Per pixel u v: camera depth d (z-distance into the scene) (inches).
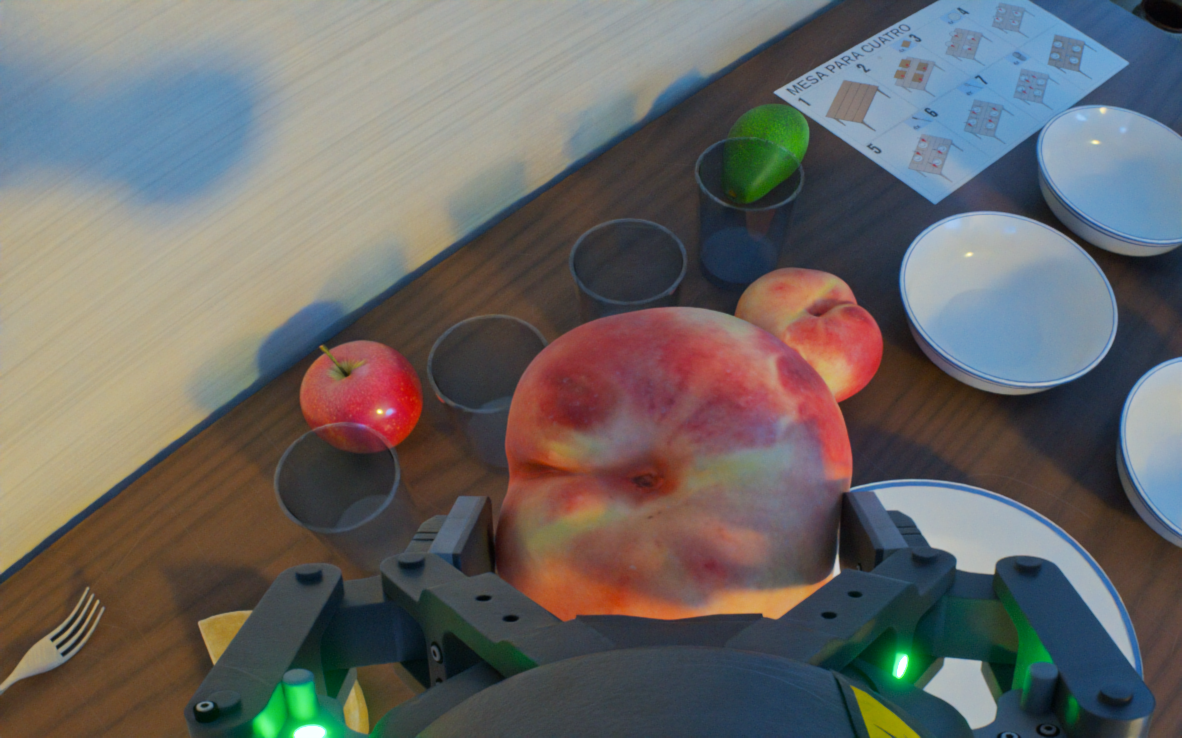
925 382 24.98
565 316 26.50
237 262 22.55
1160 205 27.44
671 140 29.84
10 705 21.11
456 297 26.99
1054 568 6.60
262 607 6.42
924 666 6.76
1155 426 23.47
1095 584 20.42
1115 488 23.11
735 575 7.72
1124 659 5.25
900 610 6.05
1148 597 21.53
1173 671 20.50
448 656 6.31
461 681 5.54
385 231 25.75
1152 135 27.43
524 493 8.56
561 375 8.39
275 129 20.58
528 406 8.58
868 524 7.75
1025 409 24.43
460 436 24.71
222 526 23.60
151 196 19.33
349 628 6.91
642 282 27.00
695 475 8.07
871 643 6.23
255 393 25.63
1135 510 22.75
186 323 22.66
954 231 25.56
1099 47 31.98
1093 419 24.17
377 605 6.93
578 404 8.17
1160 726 19.83
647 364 8.25
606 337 8.61
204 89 18.45
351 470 24.31
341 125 21.93
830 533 8.53
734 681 3.67
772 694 3.61
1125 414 21.93
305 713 5.49
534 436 8.49
